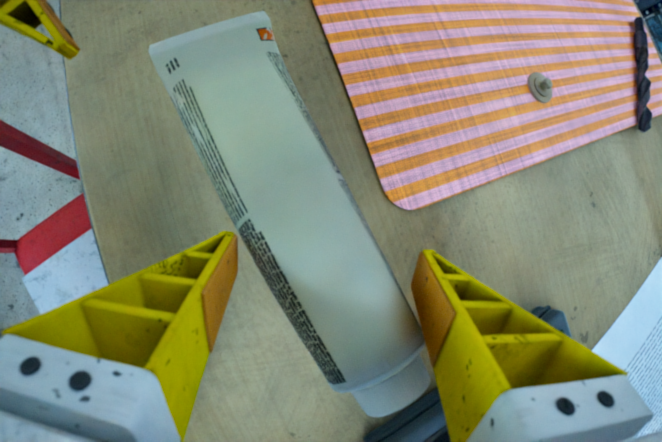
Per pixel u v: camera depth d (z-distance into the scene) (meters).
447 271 0.112
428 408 0.195
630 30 0.332
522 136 0.251
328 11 0.221
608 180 0.280
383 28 0.230
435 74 0.236
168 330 0.065
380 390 0.098
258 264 0.113
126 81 0.185
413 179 0.221
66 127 0.984
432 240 0.223
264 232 0.110
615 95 0.298
